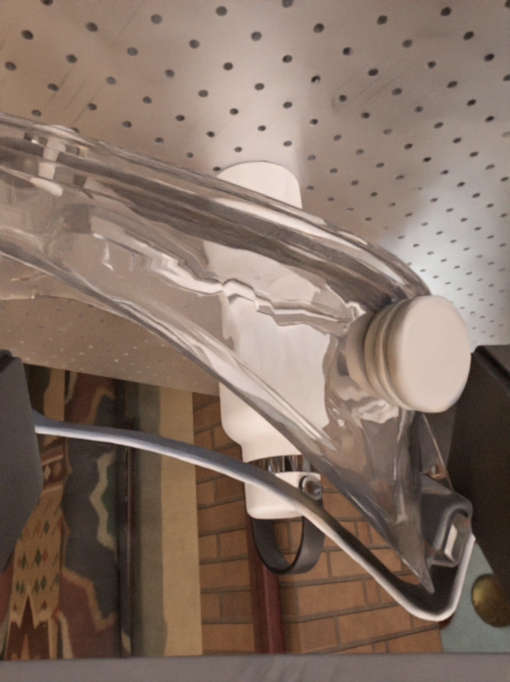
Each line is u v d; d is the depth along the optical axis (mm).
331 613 1149
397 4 311
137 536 1529
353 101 373
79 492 1405
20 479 100
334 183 450
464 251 566
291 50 333
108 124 373
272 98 365
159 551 1444
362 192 463
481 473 96
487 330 769
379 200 475
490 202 492
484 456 94
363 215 494
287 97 365
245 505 1195
